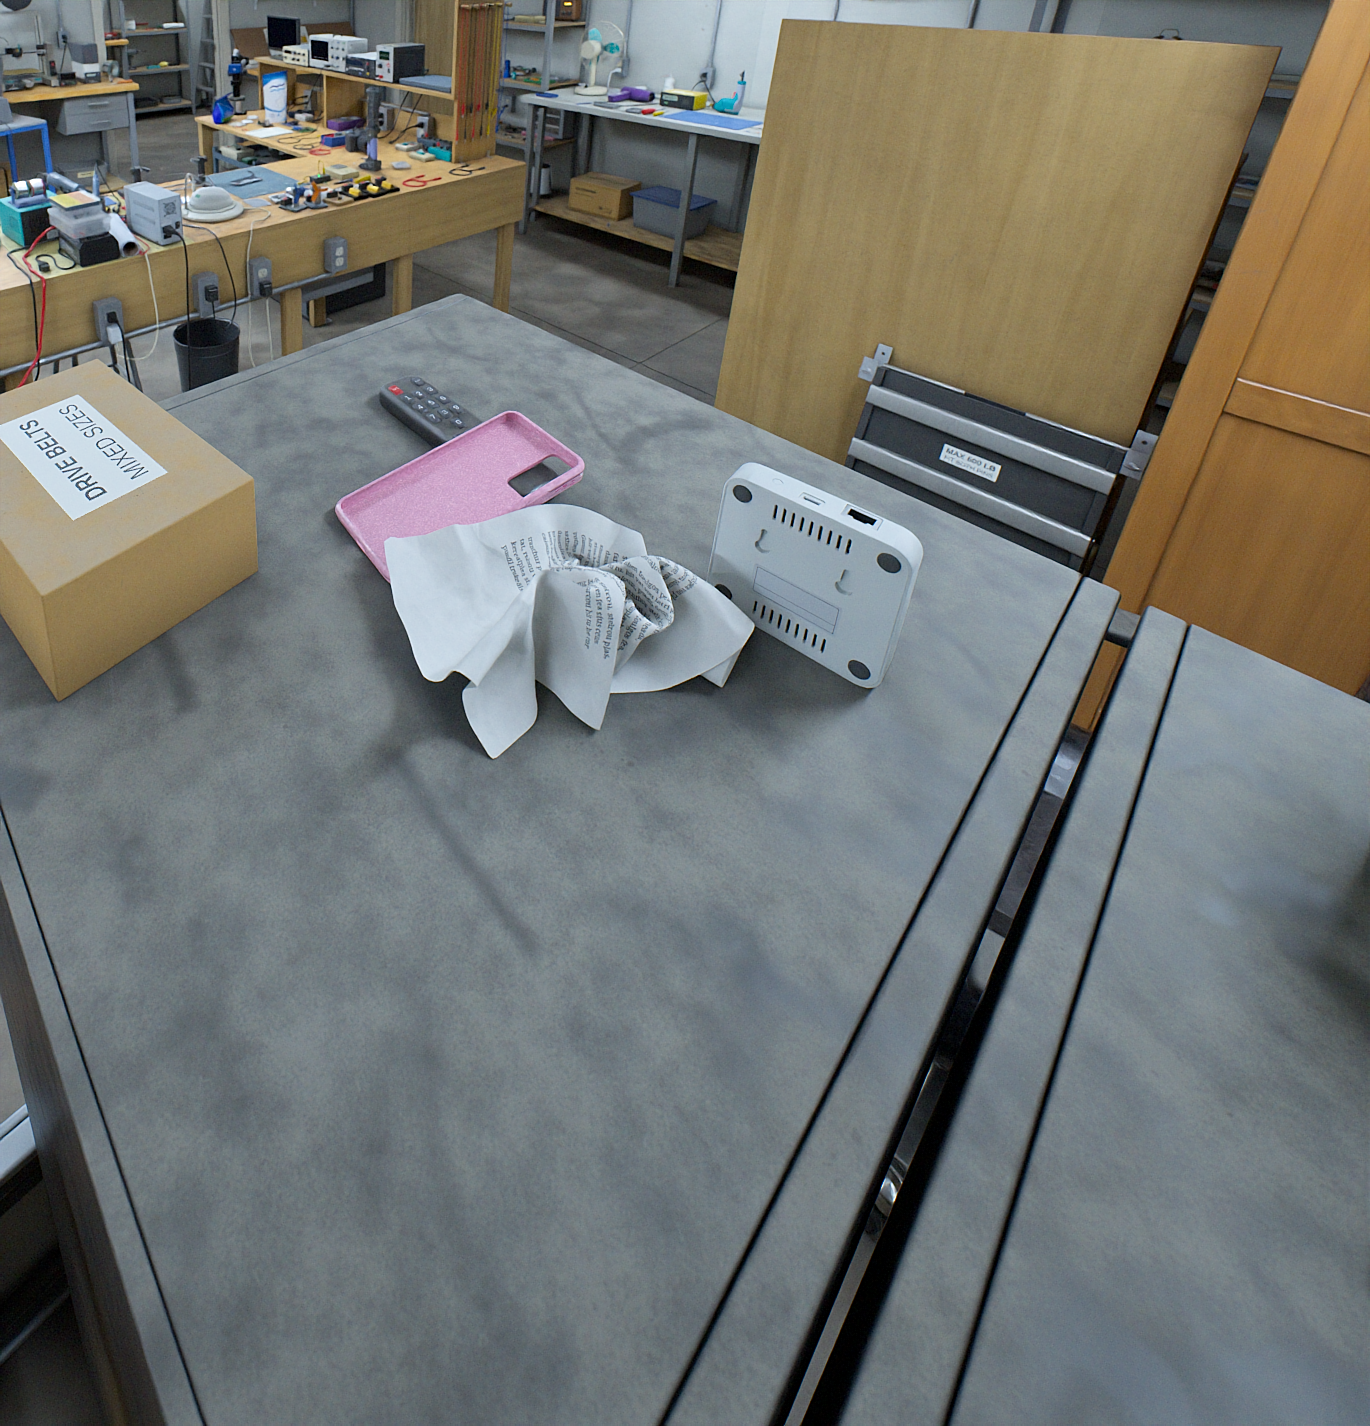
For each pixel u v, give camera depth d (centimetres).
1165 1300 21.9
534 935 30.2
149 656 42.2
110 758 36.8
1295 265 131.6
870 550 38.5
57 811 34.6
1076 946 29.8
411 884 31.8
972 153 183.5
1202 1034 27.4
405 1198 23.8
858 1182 24.1
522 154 568.4
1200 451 144.6
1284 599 140.3
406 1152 24.7
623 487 55.6
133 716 38.9
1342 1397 20.5
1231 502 143.3
